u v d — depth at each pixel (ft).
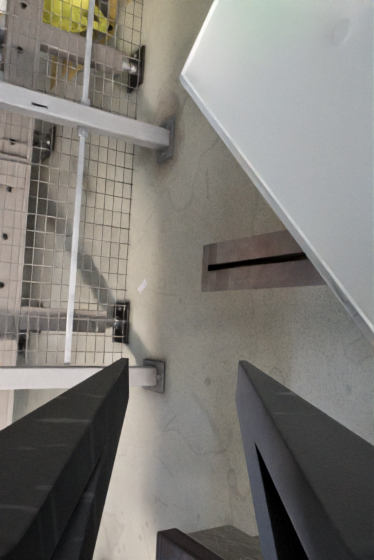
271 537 0.271
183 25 5.684
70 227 8.141
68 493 0.230
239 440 4.287
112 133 5.348
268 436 0.277
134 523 5.636
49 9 6.900
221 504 4.412
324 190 1.876
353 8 1.836
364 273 1.698
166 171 5.714
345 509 0.199
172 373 5.248
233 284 4.536
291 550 0.264
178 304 5.266
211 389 4.672
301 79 2.027
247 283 4.377
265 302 4.167
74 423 0.258
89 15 5.291
